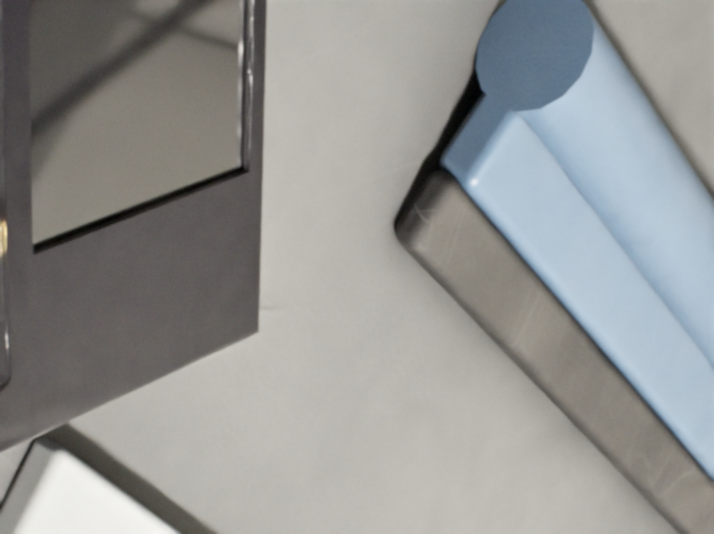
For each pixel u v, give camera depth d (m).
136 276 0.302
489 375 0.439
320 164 0.371
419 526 0.432
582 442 0.483
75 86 0.283
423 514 0.432
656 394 0.478
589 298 0.438
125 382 0.306
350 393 0.398
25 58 0.272
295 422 0.386
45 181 0.283
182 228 0.307
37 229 0.285
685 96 0.479
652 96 0.466
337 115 0.372
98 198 0.293
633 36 0.452
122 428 0.346
